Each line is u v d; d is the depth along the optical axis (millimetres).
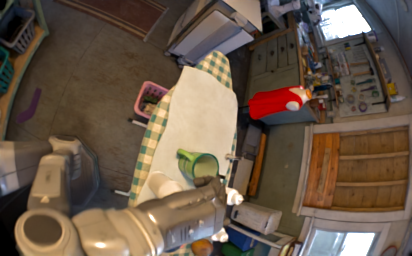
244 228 1658
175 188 302
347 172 1155
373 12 975
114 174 1010
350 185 1042
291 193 1555
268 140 2134
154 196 409
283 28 1709
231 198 437
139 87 1227
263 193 1853
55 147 185
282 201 1595
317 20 1381
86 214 77
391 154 736
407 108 623
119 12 1075
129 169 1100
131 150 1135
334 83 1448
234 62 2032
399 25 431
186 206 139
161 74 1368
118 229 78
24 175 83
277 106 1127
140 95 1025
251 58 2279
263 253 1381
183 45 1087
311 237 1101
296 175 1608
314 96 1474
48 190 74
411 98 571
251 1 941
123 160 1079
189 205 141
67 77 801
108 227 75
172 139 473
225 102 631
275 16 1596
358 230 691
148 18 1284
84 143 827
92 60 949
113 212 93
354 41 1334
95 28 937
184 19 1138
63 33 719
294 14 1586
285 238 1227
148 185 382
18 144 88
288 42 1669
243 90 2082
